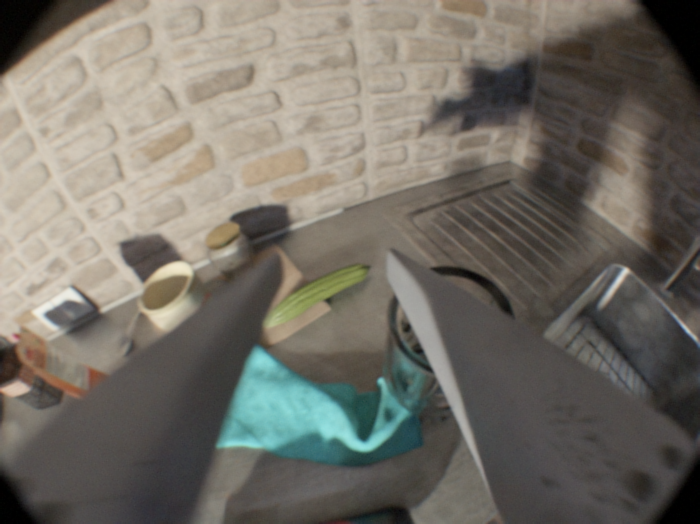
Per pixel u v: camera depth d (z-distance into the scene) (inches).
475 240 19.16
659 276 13.21
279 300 16.88
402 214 21.96
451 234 19.92
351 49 14.49
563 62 15.72
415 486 8.90
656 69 7.88
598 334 17.88
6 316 12.51
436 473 9.15
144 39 8.85
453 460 9.41
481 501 7.84
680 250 11.83
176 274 13.50
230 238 15.95
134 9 7.31
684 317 10.14
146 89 11.07
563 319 14.28
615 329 16.51
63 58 6.74
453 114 21.46
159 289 13.05
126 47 8.58
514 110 23.67
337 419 10.45
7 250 10.32
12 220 9.82
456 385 2.00
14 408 10.60
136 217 15.66
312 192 21.35
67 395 12.32
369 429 10.79
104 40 7.55
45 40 5.21
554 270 16.06
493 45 17.39
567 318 15.37
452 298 2.67
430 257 18.01
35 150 8.78
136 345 15.45
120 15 7.10
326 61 14.60
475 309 2.39
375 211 22.84
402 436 9.81
